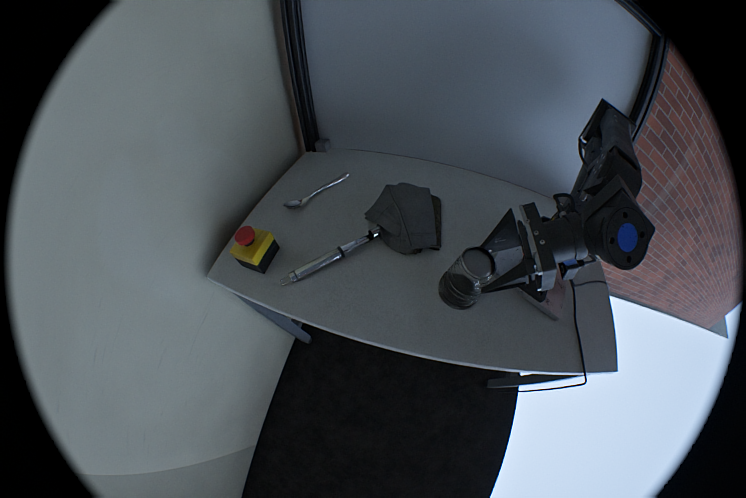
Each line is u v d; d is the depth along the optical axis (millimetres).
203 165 325
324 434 731
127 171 159
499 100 369
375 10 252
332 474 609
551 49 189
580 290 342
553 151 405
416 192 426
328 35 325
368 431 746
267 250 374
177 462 210
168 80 151
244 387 592
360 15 269
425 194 422
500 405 768
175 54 127
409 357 947
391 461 656
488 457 613
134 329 209
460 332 316
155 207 241
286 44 326
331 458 661
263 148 491
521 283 244
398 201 425
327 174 556
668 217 414
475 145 502
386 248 411
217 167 365
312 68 416
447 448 675
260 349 688
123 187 161
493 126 434
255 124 425
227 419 480
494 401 785
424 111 469
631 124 117
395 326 326
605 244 108
